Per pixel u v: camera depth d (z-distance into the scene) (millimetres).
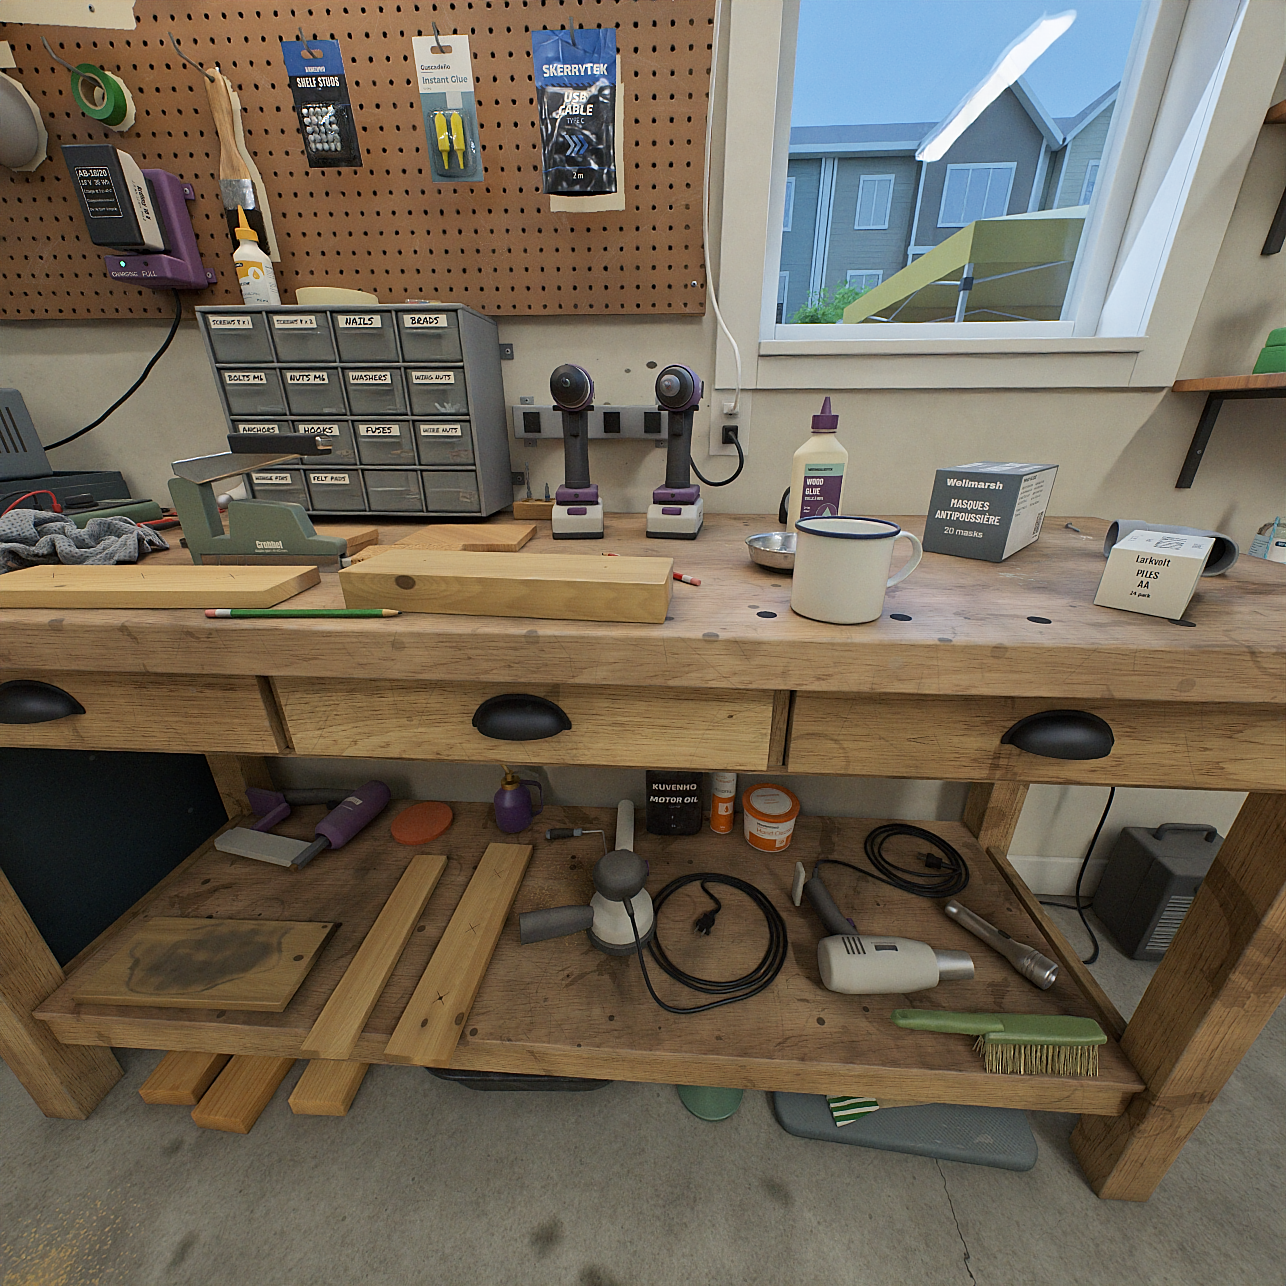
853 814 1272
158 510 920
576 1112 906
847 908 985
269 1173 835
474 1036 783
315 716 574
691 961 889
